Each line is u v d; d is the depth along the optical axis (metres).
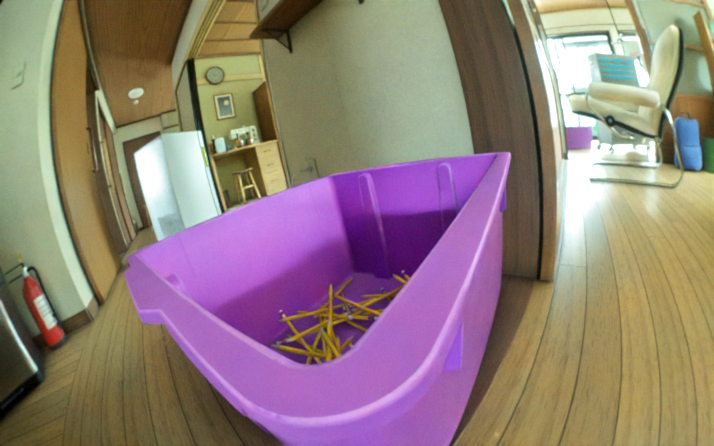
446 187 0.491
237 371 0.060
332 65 0.766
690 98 0.675
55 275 0.515
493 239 0.317
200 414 0.303
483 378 0.307
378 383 0.051
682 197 0.551
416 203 0.555
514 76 0.384
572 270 0.473
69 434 0.147
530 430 0.205
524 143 0.425
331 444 0.090
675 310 0.220
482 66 0.417
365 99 0.736
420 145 0.675
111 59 1.596
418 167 0.525
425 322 0.068
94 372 0.358
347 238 0.695
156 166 1.567
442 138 0.623
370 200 0.597
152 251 0.312
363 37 0.646
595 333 0.294
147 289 0.134
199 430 0.270
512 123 0.426
